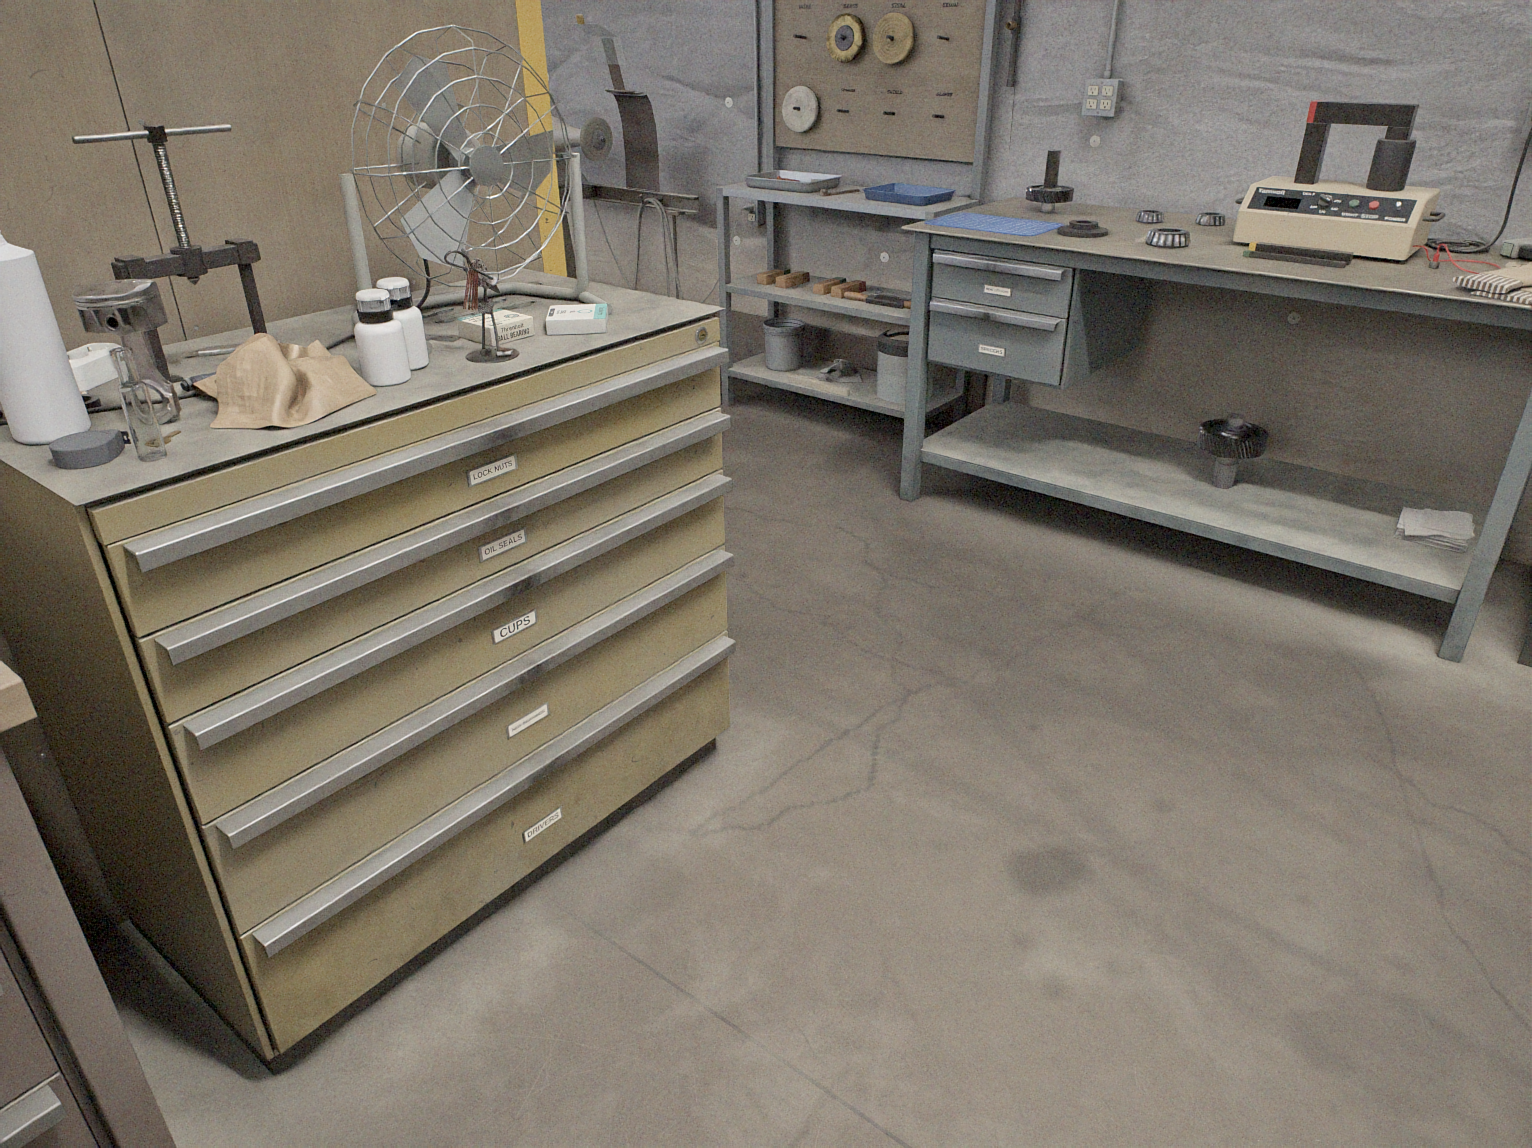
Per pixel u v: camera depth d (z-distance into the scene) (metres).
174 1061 1.627
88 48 1.460
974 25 3.433
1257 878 1.958
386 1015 1.700
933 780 2.213
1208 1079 1.590
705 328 1.806
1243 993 1.729
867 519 3.357
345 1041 1.657
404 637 1.454
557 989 1.743
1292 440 3.340
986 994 1.730
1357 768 2.241
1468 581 2.515
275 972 1.488
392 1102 1.563
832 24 3.713
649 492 1.820
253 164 1.676
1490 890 1.928
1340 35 2.872
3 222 1.441
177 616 1.229
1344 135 2.957
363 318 1.417
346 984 1.600
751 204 4.251
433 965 1.789
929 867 1.988
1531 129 2.565
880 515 3.383
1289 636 2.715
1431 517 2.839
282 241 1.747
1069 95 3.373
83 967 1.116
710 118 4.310
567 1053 1.636
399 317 1.480
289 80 1.682
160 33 1.523
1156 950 1.809
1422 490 3.158
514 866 1.825
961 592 2.931
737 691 2.508
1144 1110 1.546
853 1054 1.631
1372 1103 1.554
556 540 1.677
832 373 4.108
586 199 4.908
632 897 1.924
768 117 4.044
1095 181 3.429
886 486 3.590
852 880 1.959
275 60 1.657
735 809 2.136
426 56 1.852
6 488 1.262
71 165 1.484
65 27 1.432
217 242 1.667
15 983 1.075
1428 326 2.995
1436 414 3.066
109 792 1.535
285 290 1.775
